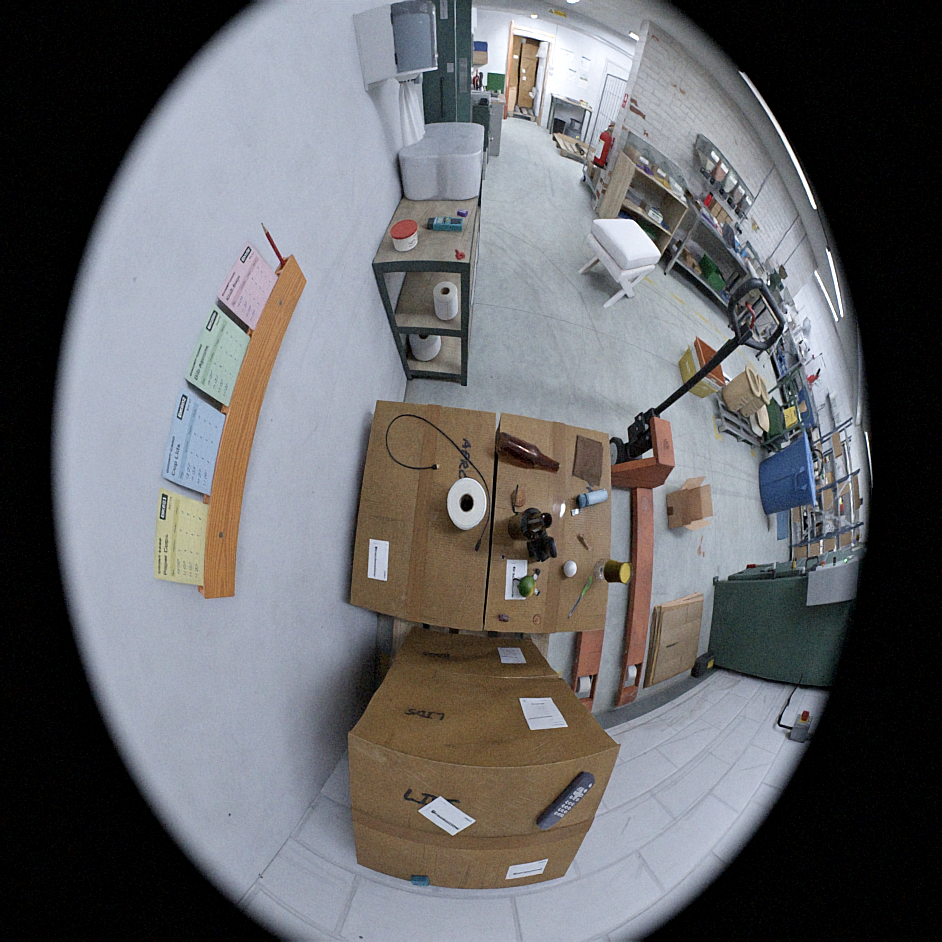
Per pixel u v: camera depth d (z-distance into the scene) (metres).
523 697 0.545
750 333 0.331
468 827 0.252
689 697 0.757
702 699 0.656
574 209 1.995
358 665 0.893
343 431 0.750
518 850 0.222
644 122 0.829
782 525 1.113
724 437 1.396
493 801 0.271
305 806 0.302
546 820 0.234
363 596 0.715
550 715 0.451
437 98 0.741
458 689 0.572
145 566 0.098
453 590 0.724
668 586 1.157
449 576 0.734
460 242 0.767
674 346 1.587
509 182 2.085
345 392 0.735
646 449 1.027
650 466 0.911
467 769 0.294
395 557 0.746
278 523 0.446
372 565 0.737
